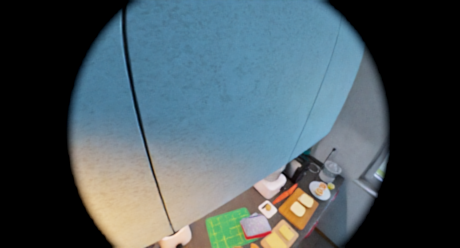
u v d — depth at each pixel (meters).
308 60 0.342
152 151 0.210
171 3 0.132
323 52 0.370
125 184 0.207
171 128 0.211
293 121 0.467
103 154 0.166
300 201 1.008
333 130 1.300
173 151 0.234
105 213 0.206
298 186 1.176
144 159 0.208
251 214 0.941
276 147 0.489
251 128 0.338
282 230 0.838
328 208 1.496
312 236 1.618
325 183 1.223
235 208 0.967
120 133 0.169
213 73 0.207
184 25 0.152
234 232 0.829
